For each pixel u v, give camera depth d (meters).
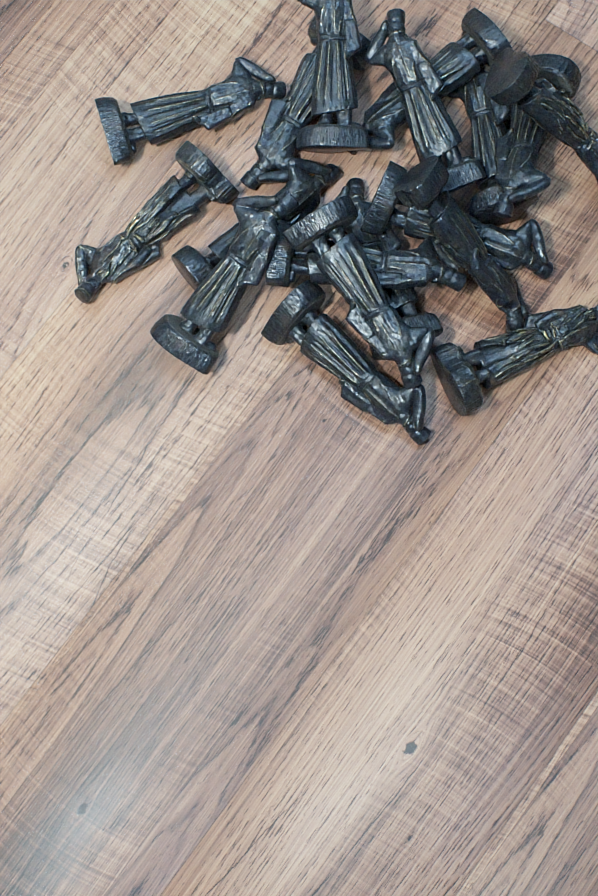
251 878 1.432
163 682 1.478
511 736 1.453
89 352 1.557
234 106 1.586
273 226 1.484
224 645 1.483
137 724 1.469
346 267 1.480
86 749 1.466
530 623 1.476
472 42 1.574
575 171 1.581
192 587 1.498
